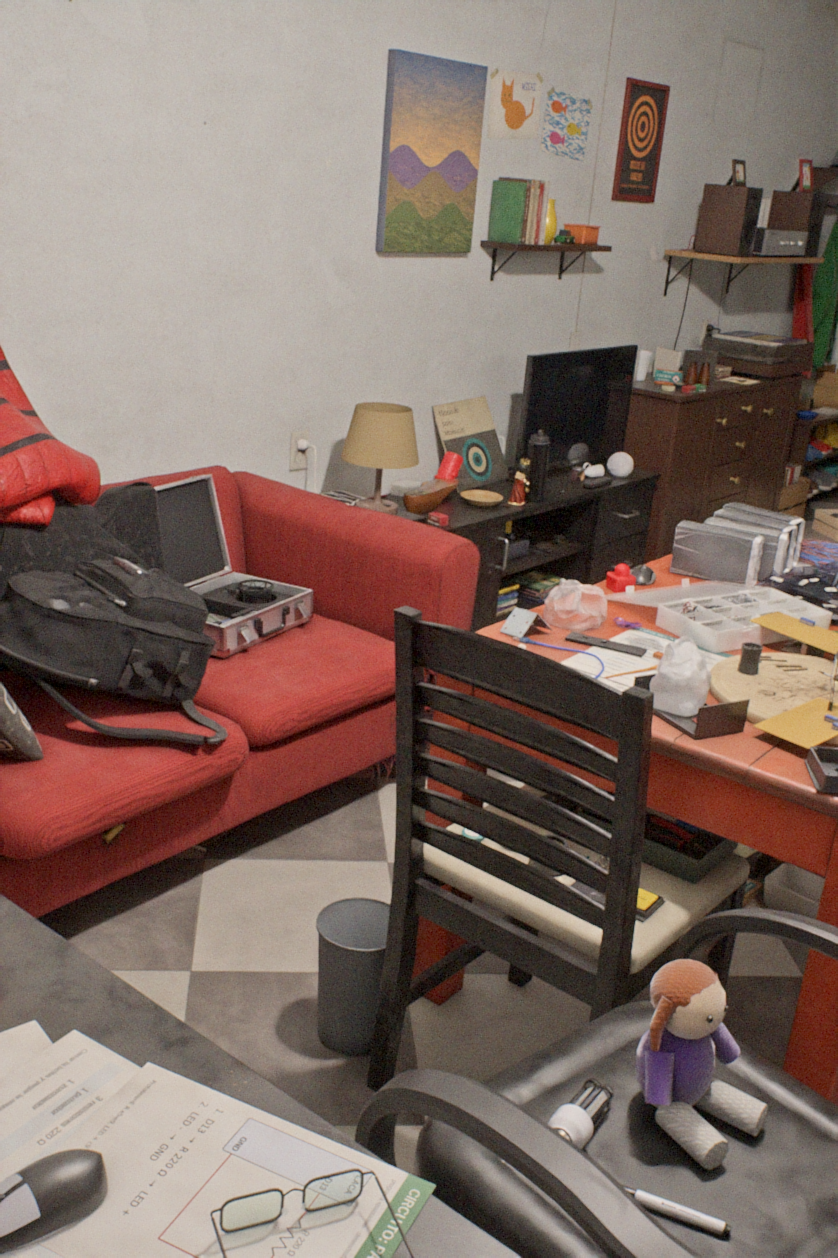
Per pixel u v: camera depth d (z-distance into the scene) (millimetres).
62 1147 1056
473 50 3998
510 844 1932
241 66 3306
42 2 2826
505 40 4105
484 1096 1266
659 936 1941
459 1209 1394
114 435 3324
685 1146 1444
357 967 2231
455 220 4110
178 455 3516
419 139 3867
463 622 3228
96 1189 995
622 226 4977
